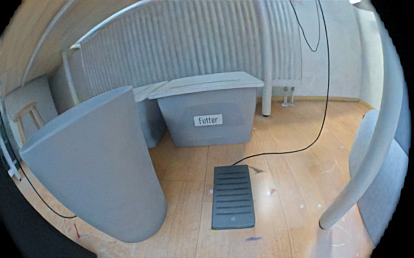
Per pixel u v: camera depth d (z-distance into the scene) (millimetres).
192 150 492
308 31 495
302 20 469
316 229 147
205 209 280
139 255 181
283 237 171
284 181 293
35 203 224
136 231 188
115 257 166
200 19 514
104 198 130
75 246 114
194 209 284
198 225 246
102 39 592
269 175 326
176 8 491
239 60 593
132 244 204
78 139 97
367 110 424
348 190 97
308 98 706
